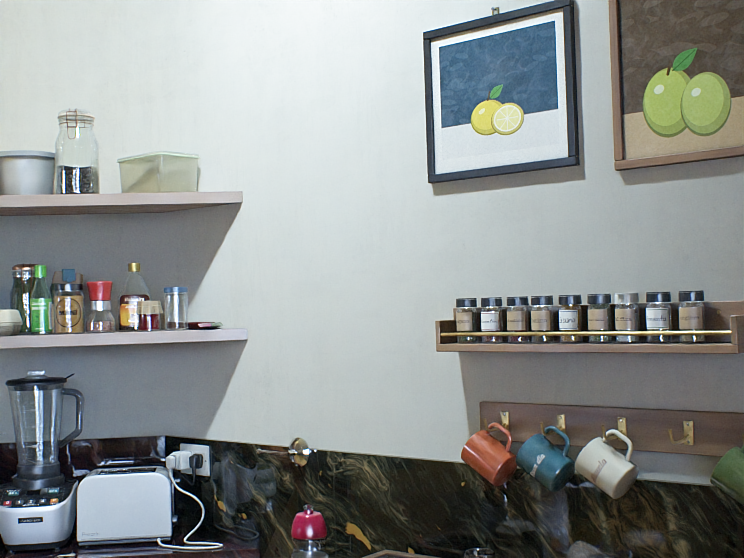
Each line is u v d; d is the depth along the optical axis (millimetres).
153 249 3043
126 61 3048
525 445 2134
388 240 2495
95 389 3014
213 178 2904
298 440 2650
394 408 2484
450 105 2363
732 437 1937
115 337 2774
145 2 3059
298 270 2690
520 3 2252
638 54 2064
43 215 3010
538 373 2226
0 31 3009
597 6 2133
